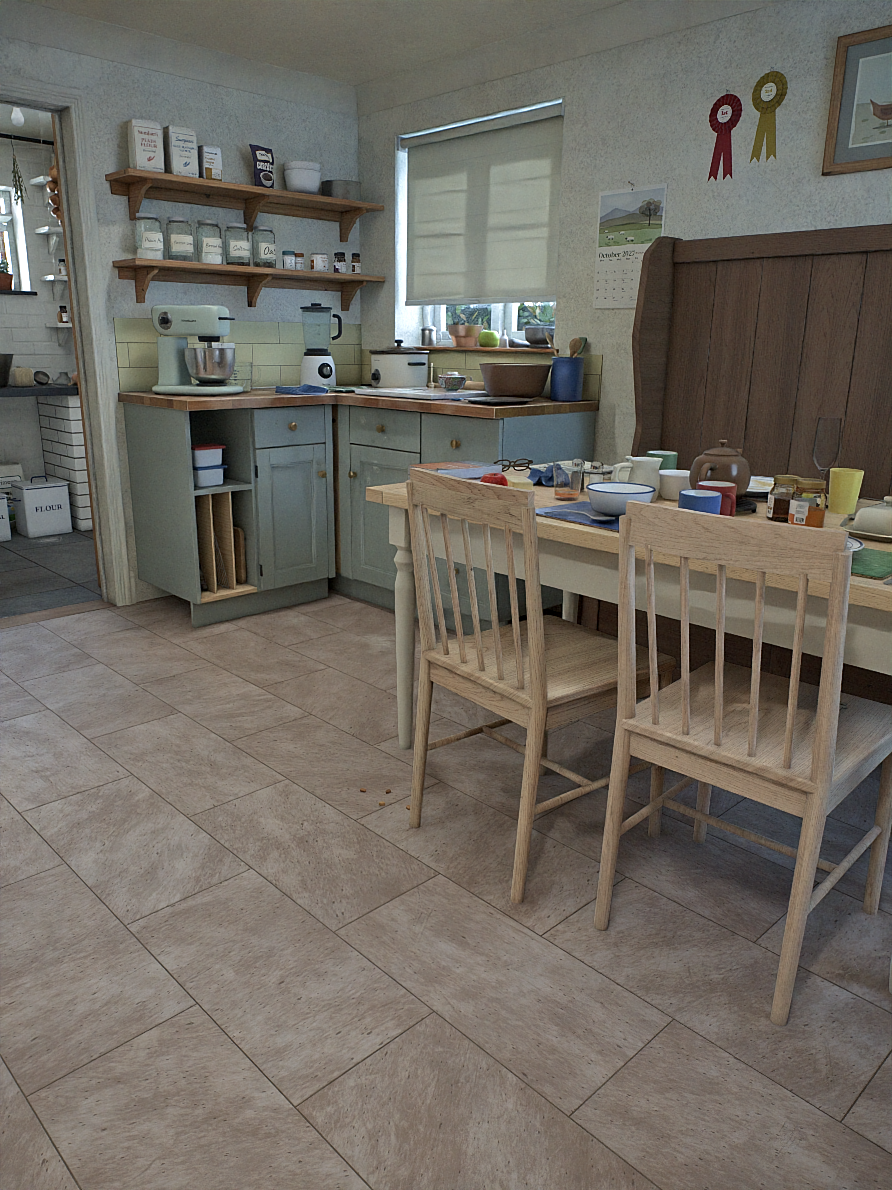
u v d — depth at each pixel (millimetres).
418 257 4154
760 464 2999
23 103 3285
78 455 5219
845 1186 1241
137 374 3717
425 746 2090
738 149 2920
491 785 2350
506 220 3738
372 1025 1522
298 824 2150
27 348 5382
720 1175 1255
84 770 2404
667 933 1769
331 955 1694
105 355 3596
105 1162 1264
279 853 2028
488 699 1885
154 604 3905
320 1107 1359
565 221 3464
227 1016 1539
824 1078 1424
